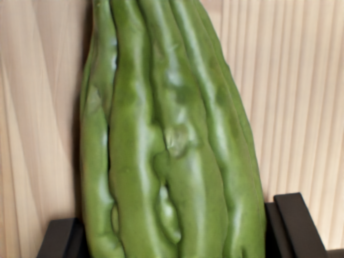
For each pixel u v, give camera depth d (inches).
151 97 3.07
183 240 3.26
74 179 4.48
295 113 4.55
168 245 3.30
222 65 3.34
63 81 4.14
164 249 3.28
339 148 4.75
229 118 3.20
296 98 4.50
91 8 3.96
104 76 3.17
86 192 3.42
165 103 3.03
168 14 2.99
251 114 4.49
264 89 4.42
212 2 4.08
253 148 3.57
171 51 3.00
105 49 3.13
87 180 3.39
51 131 4.29
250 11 4.15
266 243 3.95
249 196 3.39
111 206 3.41
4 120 4.19
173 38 3.00
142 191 3.14
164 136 3.09
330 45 4.36
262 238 3.56
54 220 4.20
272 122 4.55
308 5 4.20
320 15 4.25
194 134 3.08
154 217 3.22
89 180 3.38
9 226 4.56
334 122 4.64
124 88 3.04
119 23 3.03
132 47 3.01
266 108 4.49
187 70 3.04
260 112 4.50
